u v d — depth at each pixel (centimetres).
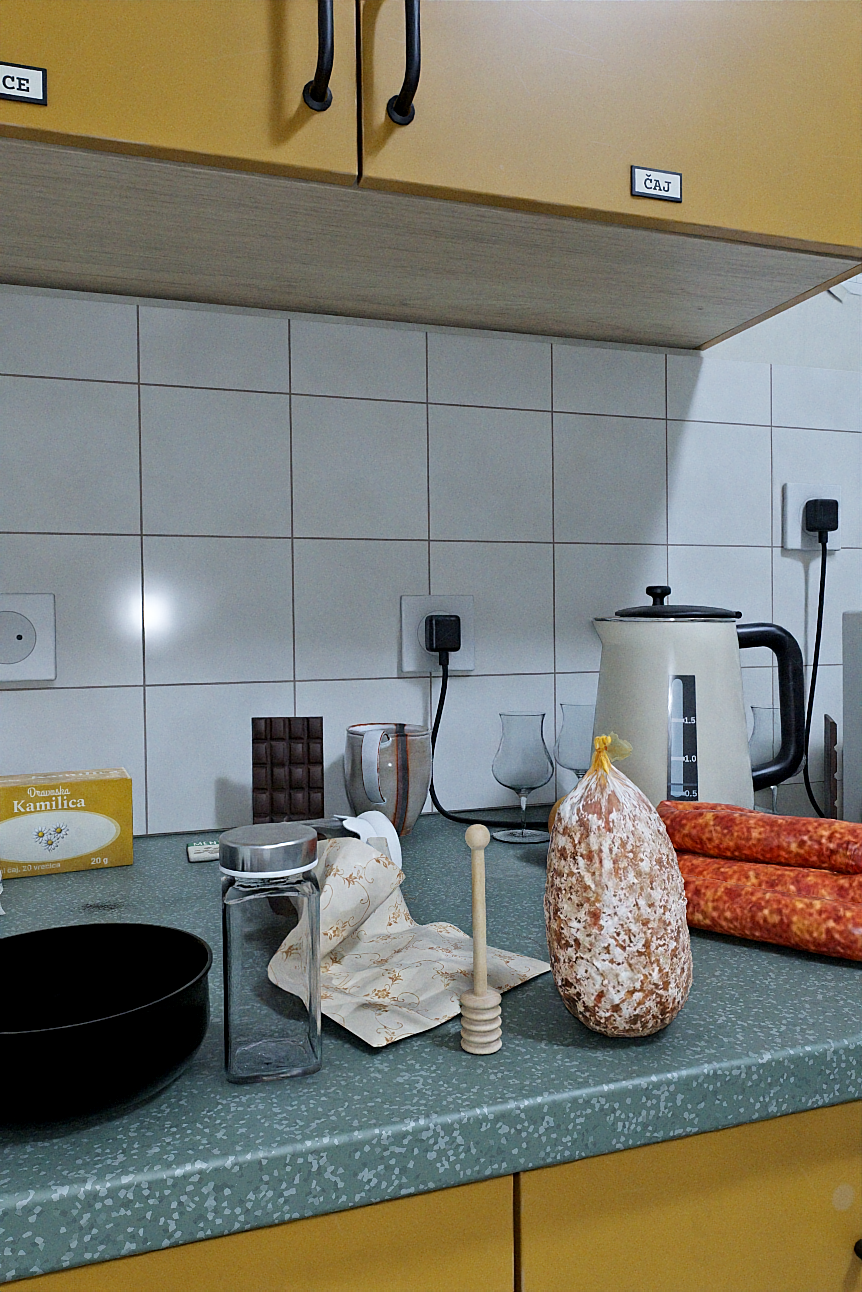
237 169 66.4
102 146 63.1
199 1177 35.6
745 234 78.6
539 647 104.6
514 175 71.4
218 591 93.3
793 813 117.1
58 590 88.6
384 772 88.0
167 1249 37.2
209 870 78.7
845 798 102.7
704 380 110.9
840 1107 47.7
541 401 104.2
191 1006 41.5
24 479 87.5
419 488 99.8
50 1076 36.7
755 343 114.3
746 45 77.9
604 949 44.1
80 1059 37.1
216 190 69.2
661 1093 42.1
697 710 81.2
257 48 65.2
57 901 70.2
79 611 89.2
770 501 114.1
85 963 49.3
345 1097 40.5
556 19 72.4
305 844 42.6
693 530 110.7
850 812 102.0
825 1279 47.6
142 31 62.7
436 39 69.3
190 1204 35.5
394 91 68.3
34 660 87.2
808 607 116.1
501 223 75.4
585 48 73.2
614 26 74.0
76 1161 35.9
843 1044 45.4
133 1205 34.9
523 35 71.5
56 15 61.0
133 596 90.8
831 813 80.3
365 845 56.2
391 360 98.7
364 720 98.3
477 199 71.6
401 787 88.4
